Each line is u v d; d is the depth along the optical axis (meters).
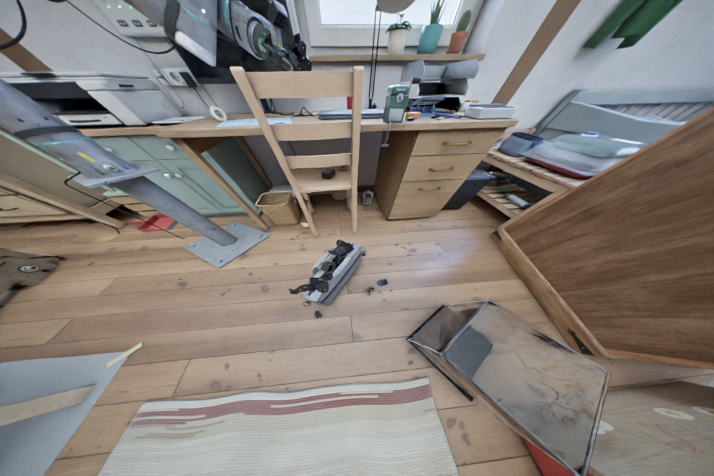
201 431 0.475
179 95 0.830
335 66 0.783
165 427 0.482
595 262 0.593
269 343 0.644
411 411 0.499
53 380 0.567
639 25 0.681
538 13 0.691
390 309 0.737
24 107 0.381
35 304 0.775
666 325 0.442
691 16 0.737
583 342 0.586
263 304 0.762
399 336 0.657
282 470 0.427
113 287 0.837
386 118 0.562
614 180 0.574
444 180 0.860
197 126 0.573
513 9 0.676
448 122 0.580
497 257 0.952
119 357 0.613
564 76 0.897
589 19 0.719
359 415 0.495
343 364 0.592
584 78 0.913
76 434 0.479
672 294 0.440
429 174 0.813
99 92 0.584
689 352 0.408
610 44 0.797
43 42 0.650
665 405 0.442
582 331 0.593
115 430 0.484
